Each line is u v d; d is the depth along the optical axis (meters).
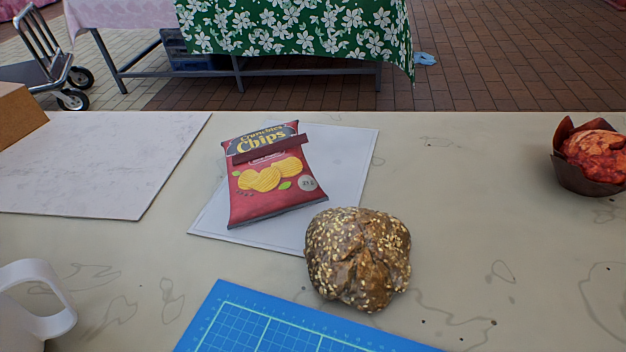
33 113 0.608
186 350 0.296
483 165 0.442
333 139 0.512
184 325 0.317
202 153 0.521
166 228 0.411
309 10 2.053
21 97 0.586
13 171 0.525
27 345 0.279
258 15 2.120
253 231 0.392
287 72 2.398
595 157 0.356
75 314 0.303
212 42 2.278
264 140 0.451
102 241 0.405
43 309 0.344
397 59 2.103
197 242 0.390
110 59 2.575
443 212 0.390
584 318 0.289
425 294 0.318
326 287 0.308
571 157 0.374
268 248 0.372
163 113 0.619
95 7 2.268
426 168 0.448
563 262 0.328
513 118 0.513
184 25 2.232
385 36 2.076
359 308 0.303
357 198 0.415
